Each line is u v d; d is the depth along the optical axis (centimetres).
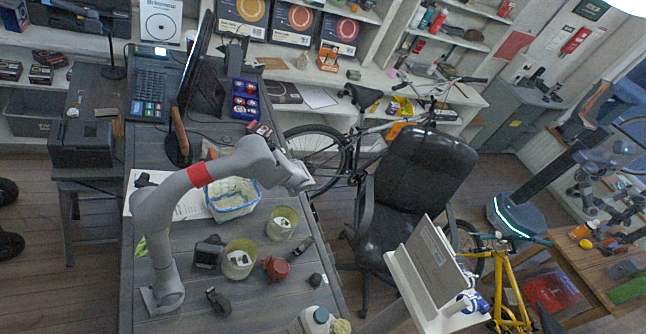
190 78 127.3
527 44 332.0
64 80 182.2
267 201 131.8
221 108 157.6
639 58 375.0
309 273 116.8
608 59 386.4
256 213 126.0
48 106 215.5
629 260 200.6
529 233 300.1
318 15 249.6
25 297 154.8
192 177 59.0
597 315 198.4
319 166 224.3
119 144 139.4
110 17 178.3
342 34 252.9
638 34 362.5
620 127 357.4
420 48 300.4
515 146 440.3
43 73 173.9
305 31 241.2
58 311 155.7
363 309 204.6
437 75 315.4
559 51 377.6
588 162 249.6
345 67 255.1
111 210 197.5
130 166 120.2
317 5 213.6
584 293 205.0
